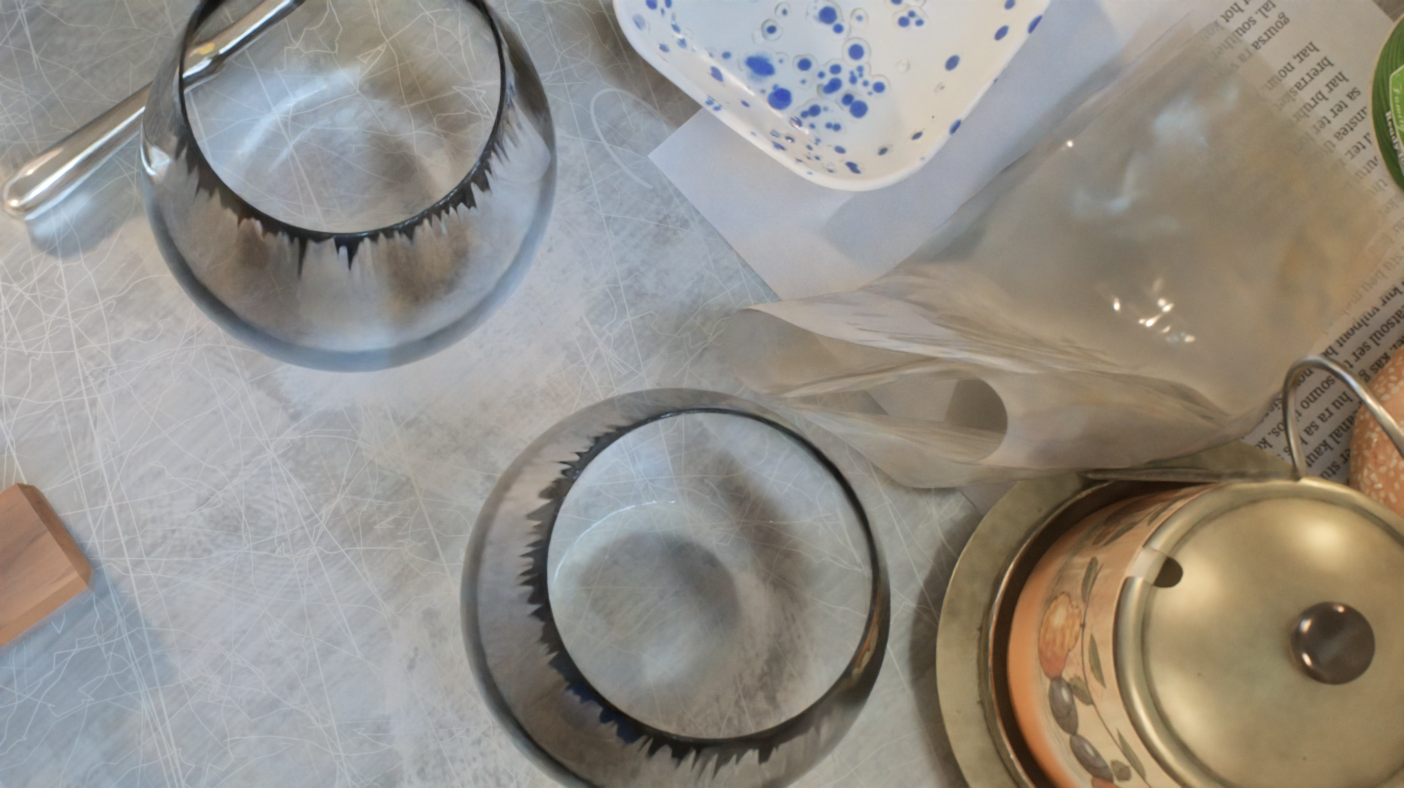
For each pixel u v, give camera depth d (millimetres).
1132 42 597
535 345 578
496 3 593
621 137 588
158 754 559
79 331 575
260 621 565
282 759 560
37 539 544
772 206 586
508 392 576
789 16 588
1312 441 581
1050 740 531
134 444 571
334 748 560
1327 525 480
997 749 551
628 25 571
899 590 572
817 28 587
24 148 582
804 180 588
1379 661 470
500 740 562
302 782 559
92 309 576
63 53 586
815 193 587
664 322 581
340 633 565
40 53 586
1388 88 584
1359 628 459
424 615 566
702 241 584
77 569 544
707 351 580
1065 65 595
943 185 589
